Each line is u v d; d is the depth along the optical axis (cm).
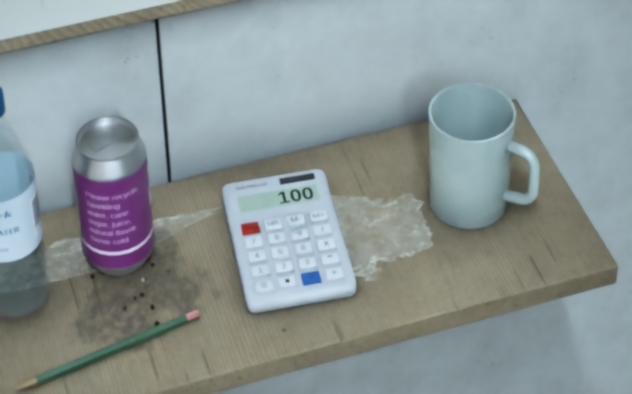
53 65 156.5
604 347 202.4
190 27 158.9
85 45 156.4
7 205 145.6
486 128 162.8
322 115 169.6
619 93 180.7
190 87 162.7
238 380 149.7
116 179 150.1
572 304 196.5
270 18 161.2
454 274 156.7
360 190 165.1
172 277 157.1
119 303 154.8
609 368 204.8
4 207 145.5
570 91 178.3
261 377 150.3
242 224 159.0
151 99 162.0
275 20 161.5
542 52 174.2
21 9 149.3
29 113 158.5
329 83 167.7
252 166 167.9
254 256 156.2
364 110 171.0
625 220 191.6
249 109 166.4
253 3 159.7
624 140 184.7
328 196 161.8
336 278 154.5
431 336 192.0
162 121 163.8
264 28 161.7
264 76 164.7
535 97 177.3
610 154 185.2
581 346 201.0
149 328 152.5
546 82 176.6
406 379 194.5
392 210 163.0
